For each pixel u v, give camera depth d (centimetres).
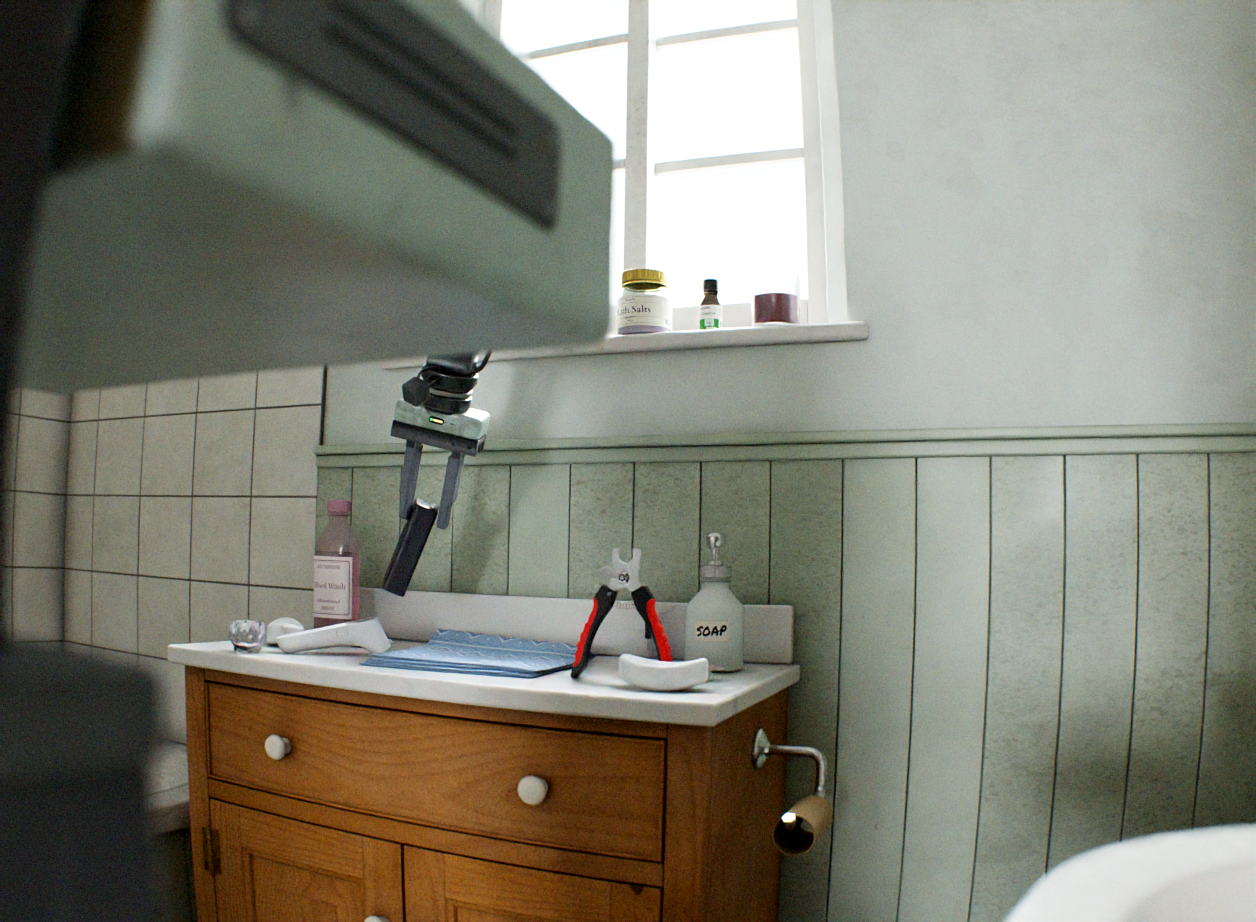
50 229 22.5
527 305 32.7
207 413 173.2
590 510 142.3
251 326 34.8
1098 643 114.8
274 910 115.5
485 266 29.5
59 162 18.9
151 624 175.3
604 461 141.6
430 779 107.9
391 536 154.8
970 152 127.1
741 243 155.6
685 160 159.0
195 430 174.4
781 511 132.0
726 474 135.3
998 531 121.0
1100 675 114.3
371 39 23.5
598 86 163.7
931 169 129.1
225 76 19.0
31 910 12.4
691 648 120.0
